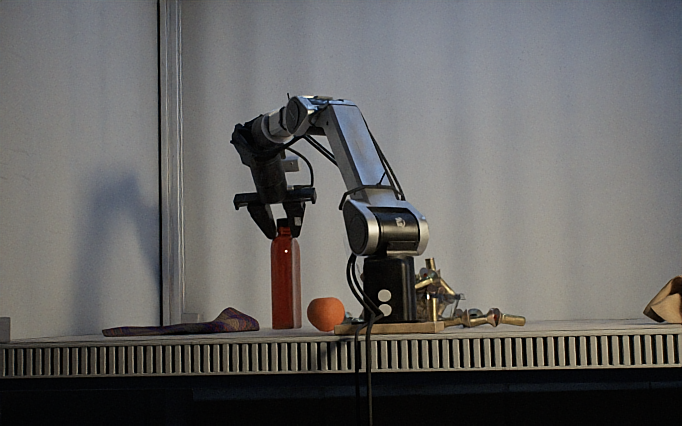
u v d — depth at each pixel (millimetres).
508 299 2194
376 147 1540
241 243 2303
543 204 2200
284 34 2328
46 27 1784
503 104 2234
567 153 2204
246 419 2329
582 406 2209
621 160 2180
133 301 2104
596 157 2185
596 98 2197
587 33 2214
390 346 1273
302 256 2269
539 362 1240
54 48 1806
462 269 2212
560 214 2197
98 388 1367
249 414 2329
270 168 1821
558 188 2203
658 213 2165
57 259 1780
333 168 2280
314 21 2314
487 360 1250
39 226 1730
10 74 1640
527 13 2242
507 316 1578
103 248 1980
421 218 1391
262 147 1780
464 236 2217
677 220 2153
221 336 1433
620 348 1229
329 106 1508
